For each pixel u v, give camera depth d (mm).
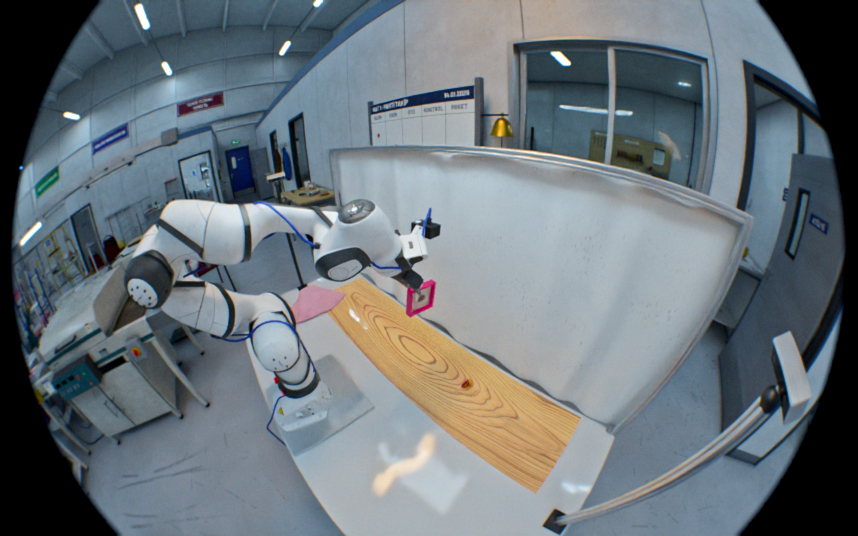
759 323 649
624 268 430
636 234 391
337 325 1035
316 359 856
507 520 354
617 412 509
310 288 1233
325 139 2971
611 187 408
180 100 4948
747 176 378
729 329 1311
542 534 295
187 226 271
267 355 422
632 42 554
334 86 2388
